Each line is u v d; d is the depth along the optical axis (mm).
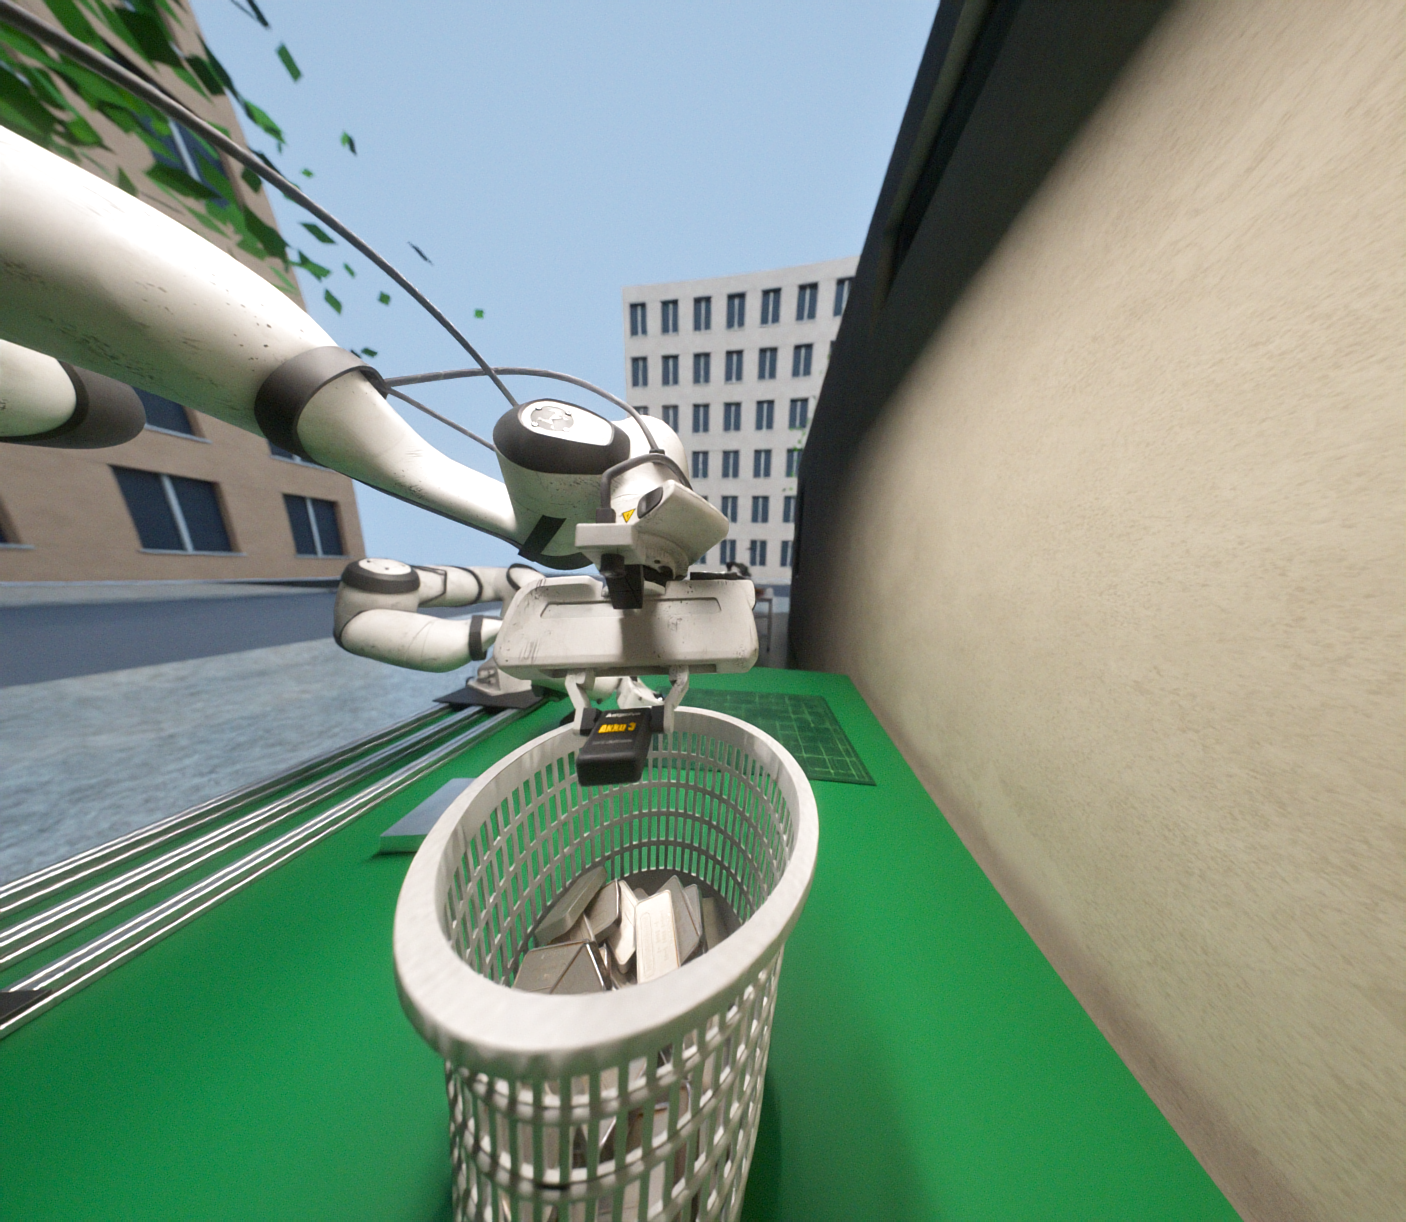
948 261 871
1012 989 406
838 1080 333
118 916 508
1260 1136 339
